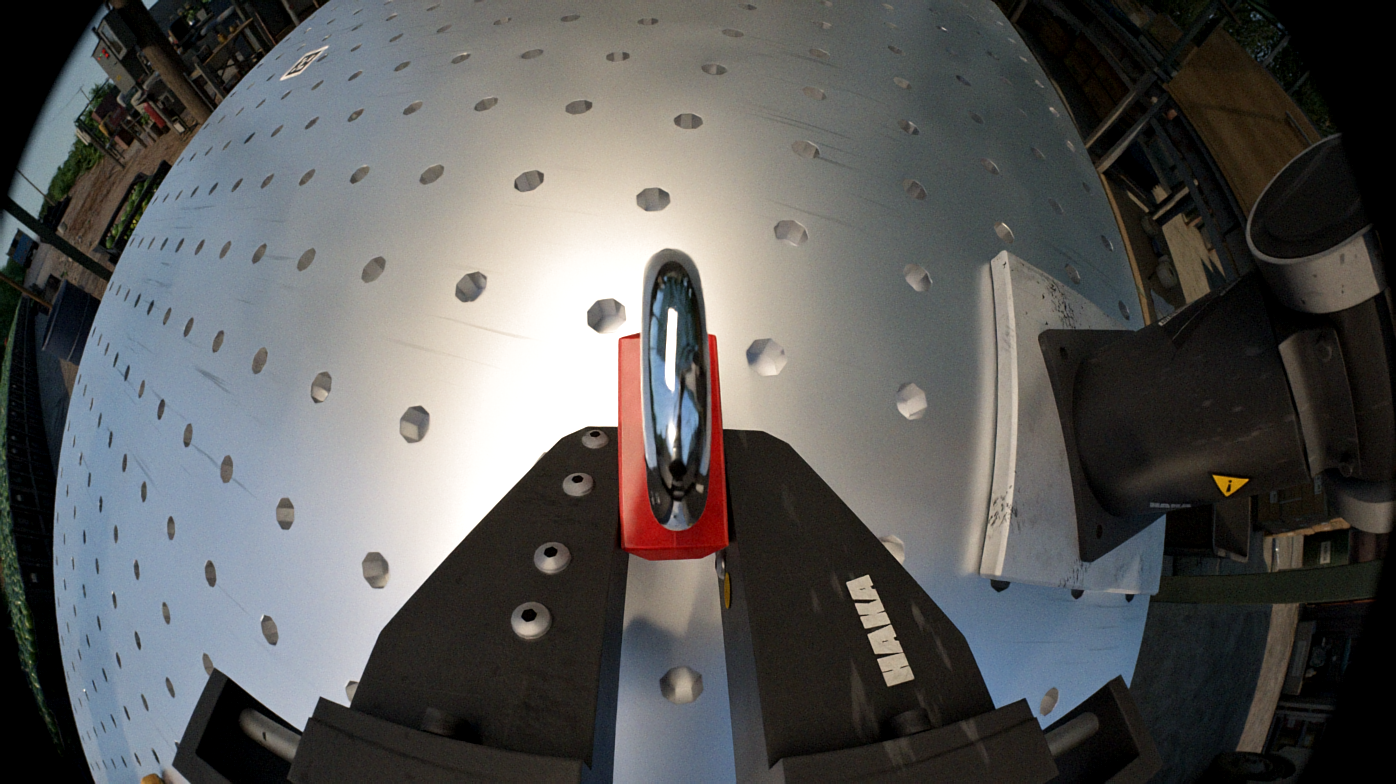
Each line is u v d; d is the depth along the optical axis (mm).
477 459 118
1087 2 792
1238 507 589
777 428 124
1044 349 123
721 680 106
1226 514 640
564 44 171
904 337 134
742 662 58
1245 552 508
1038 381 121
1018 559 106
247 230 138
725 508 74
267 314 126
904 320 136
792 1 199
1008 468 115
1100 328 131
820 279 138
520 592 57
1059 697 103
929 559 117
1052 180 170
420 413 128
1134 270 972
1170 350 71
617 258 136
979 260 146
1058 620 111
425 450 118
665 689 111
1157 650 808
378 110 158
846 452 124
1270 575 268
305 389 120
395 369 123
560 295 132
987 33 228
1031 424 117
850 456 123
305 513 109
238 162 154
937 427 127
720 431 77
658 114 155
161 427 109
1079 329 125
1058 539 108
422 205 140
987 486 123
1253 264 420
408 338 126
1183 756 622
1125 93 1002
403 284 131
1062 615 112
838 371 130
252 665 90
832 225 144
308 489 111
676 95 159
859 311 135
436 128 152
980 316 139
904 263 142
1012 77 204
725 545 73
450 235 137
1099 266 156
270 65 196
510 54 169
